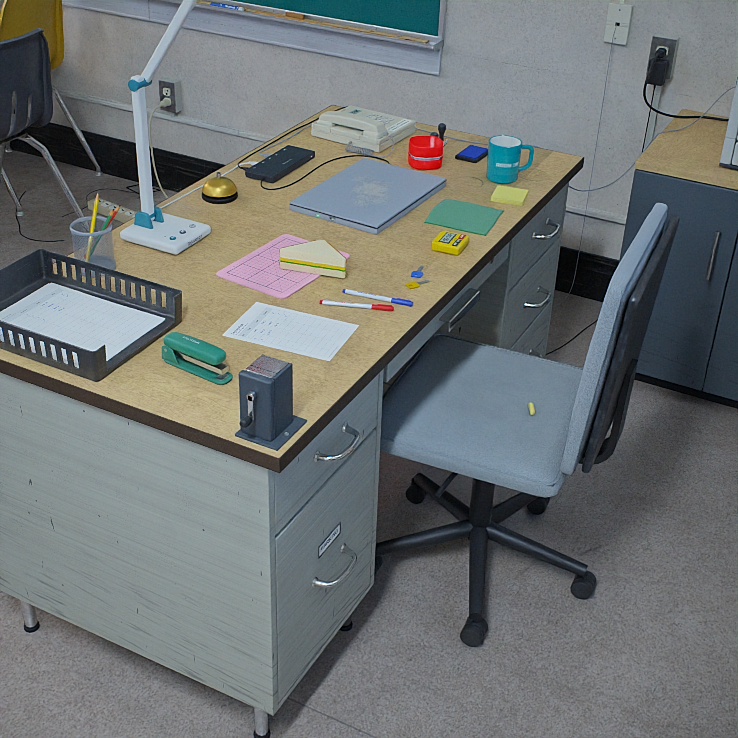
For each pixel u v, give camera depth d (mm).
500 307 2695
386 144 2855
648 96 3369
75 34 4313
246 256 2311
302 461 1876
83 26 4275
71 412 1937
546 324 3098
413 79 3716
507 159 2653
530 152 2698
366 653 2376
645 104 3385
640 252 2039
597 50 3377
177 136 4309
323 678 2314
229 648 2041
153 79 4235
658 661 2383
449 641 2413
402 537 2557
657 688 2319
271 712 2073
